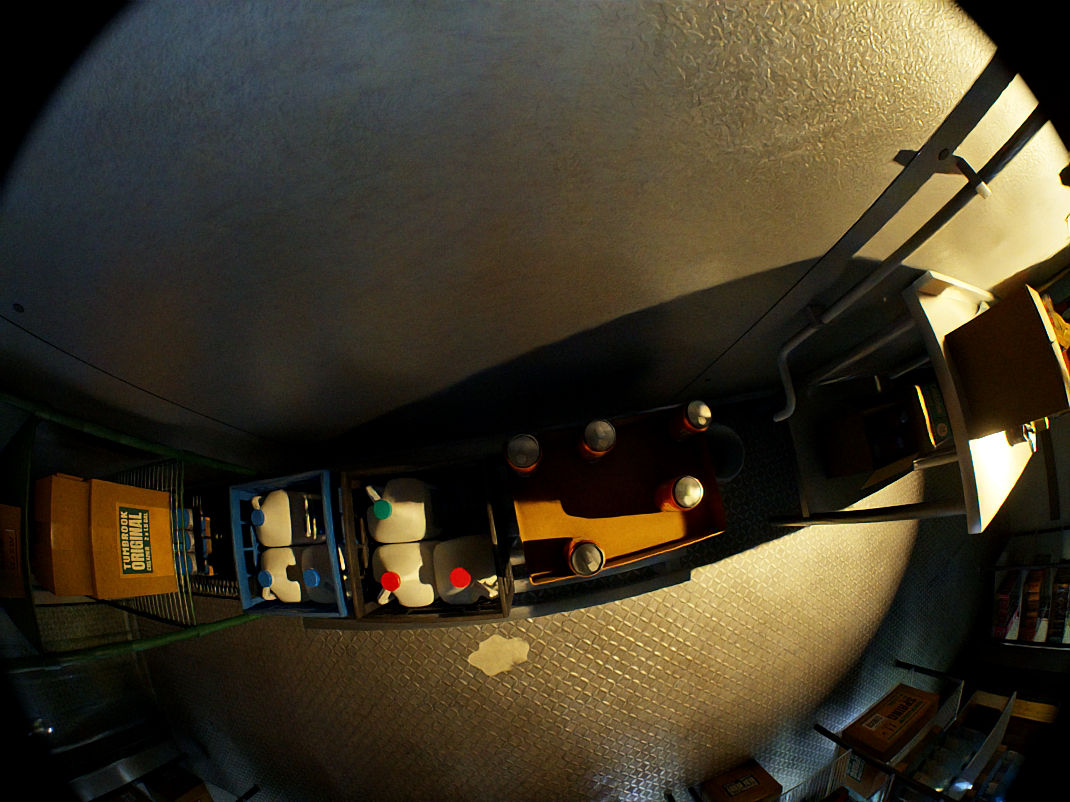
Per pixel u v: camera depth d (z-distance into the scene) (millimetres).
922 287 388
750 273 426
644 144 222
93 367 230
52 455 341
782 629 1020
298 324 366
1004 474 309
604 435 604
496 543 650
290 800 719
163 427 490
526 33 123
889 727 564
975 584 972
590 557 552
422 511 745
